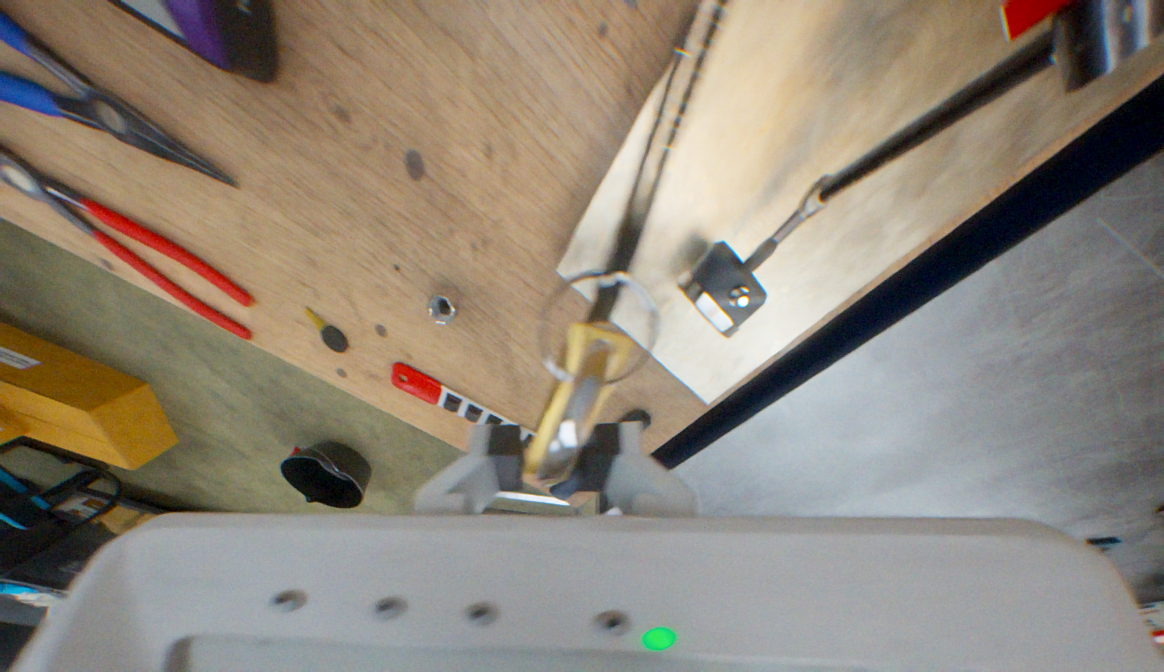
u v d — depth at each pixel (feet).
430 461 4.598
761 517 0.204
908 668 0.171
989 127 0.553
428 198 0.747
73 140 0.726
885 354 0.925
